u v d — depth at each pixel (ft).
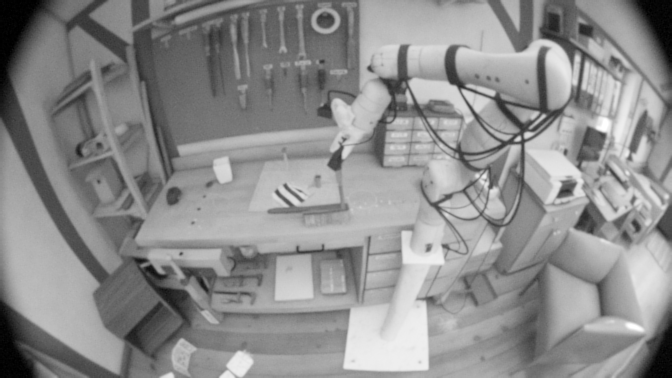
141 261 4.624
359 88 3.538
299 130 3.964
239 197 3.339
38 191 1.686
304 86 3.296
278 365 3.937
